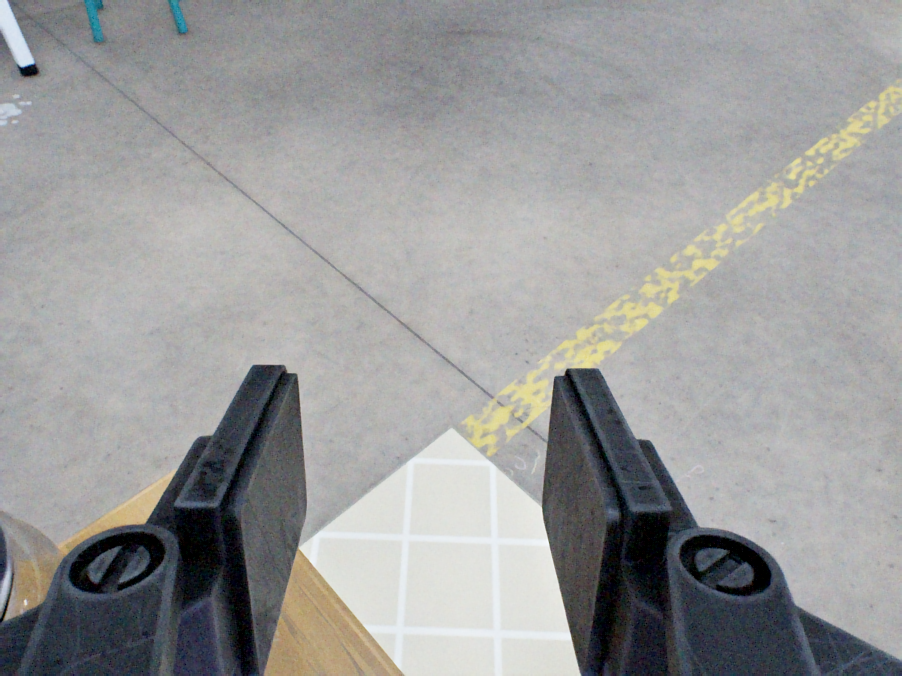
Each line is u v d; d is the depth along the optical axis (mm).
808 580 1030
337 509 1090
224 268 1466
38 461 1137
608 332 1365
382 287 1437
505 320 1381
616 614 82
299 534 116
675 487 95
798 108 1978
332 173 1711
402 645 948
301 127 1852
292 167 1724
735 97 2014
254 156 1753
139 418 1200
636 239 1563
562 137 1848
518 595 999
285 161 1742
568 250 1532
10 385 1242
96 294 1404
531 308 1405
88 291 1409
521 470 1146
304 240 1534
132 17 2283
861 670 67
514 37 2252
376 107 1932
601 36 2271
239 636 86
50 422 1190
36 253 1484
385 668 226
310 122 1870
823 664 68
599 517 83
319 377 1270
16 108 1880
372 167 1733
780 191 1701
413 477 1127
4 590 129
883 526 1093
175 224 1562
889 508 1115
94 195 1627
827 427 1220
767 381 1289
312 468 1139
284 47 2165
